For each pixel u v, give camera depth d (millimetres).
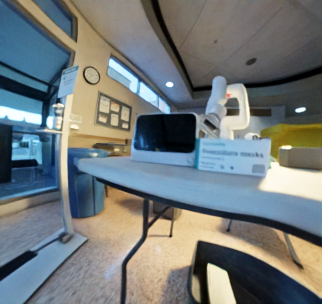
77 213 969
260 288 474
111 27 1415
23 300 453
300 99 2916
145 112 3015
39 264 540
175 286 483
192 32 1839
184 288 477
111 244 742
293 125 1220
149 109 3179
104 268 543
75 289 462
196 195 172
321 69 2435
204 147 292
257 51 2060
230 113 4225
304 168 368
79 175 980
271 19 1645
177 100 4385
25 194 982
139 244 390
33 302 452
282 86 2704
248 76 2852
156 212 1271
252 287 484
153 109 3373
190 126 357
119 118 2210
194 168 305
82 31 1314
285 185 145
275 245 740
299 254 714
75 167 949
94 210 1086
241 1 1460
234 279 513
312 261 696
